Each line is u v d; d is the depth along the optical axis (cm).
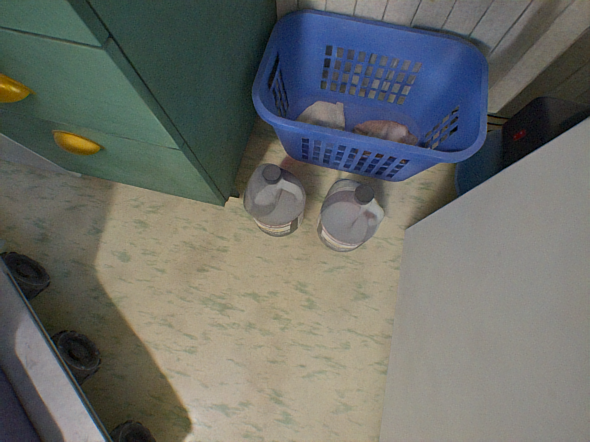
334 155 79.1
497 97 92.2
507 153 70.1
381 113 97.4
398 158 71.1
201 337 74.8
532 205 35.0
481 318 39.6
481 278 41.6
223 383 71.5
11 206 85.3
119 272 79.7
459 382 41.1
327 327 76.0
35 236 82.5
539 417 27.8
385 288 79.5
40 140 59.3
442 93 83.7
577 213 28.8
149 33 33.3
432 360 49.7
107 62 29.6
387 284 79.8
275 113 82.1
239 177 89.4
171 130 42.7
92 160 64.1
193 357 73.3
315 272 80.6
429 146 86.1
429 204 87.6
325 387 71.6
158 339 74.5
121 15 28.8
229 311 76.9
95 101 38.1
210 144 57.4
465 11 70.4
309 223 85.1
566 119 57.4
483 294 40.3
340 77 90.4
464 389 39.7
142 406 69.7
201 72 47.2
